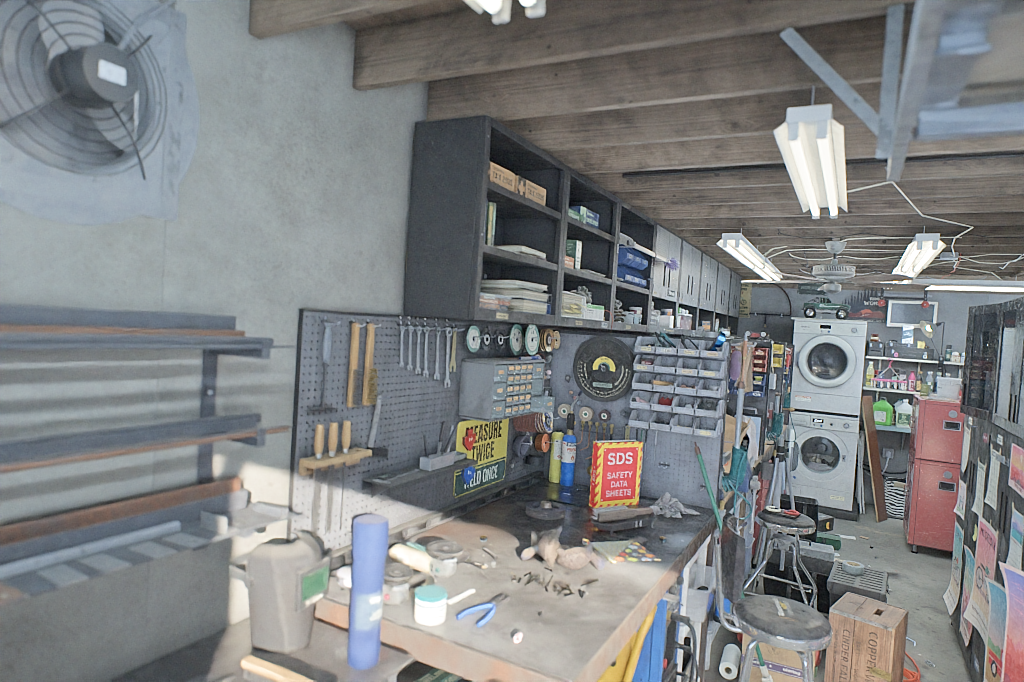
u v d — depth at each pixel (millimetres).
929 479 5609
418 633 1745
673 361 3241
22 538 1288
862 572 3906
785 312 7799
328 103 2004
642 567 2305
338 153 2057
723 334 3063
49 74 1297
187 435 1550
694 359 3191
